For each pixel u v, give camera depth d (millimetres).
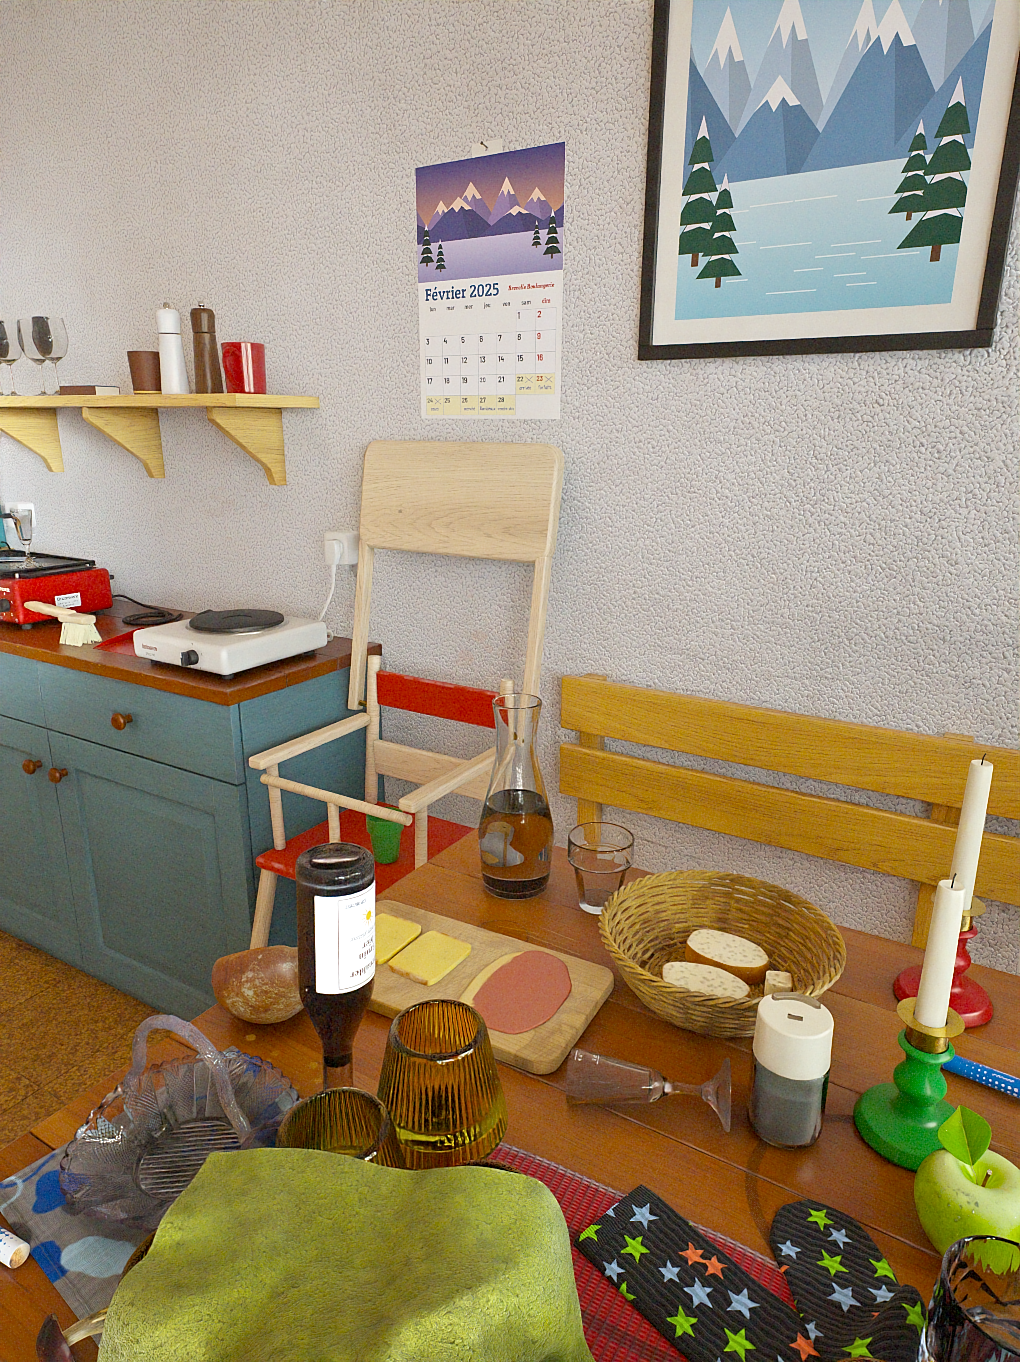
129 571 2266
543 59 1393
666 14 1269
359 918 666
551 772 1724
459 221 1534
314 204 1687
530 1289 435
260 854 1674
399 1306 413
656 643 1537
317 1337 403
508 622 1690
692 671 1515
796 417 1325
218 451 1989
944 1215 584
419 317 1624
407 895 1068
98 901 1973
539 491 1506
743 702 1480
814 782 1450
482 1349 405
